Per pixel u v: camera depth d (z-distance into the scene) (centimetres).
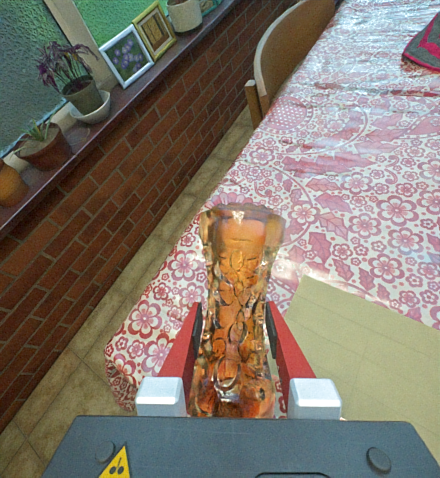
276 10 170.5
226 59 143.3
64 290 105.6
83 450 8.0
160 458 7.7
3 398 99.0
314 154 42.3
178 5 106.9
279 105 50.1
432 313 26.8
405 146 38.7
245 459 7.6
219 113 156.1
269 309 15.7
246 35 151.3
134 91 100.5
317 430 8.3
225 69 145.8
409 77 46.5
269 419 8.7
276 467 7.4
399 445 7.8
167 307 34.1
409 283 28.8
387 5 61.4
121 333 33.5
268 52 61.3
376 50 53.1
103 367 107.7
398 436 8.0
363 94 47.0
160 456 7.8
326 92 49.9
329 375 26.1
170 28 112.1
